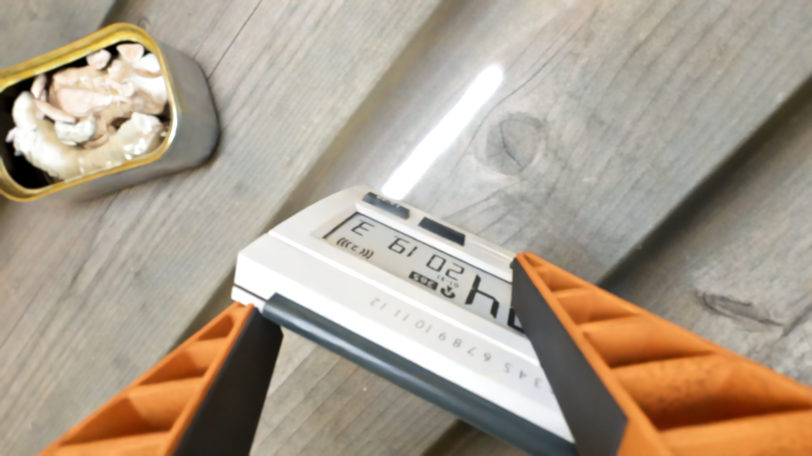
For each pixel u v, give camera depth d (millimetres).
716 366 59
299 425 176
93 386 195
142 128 159
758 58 134
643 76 140
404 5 153
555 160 148
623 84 142
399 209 134
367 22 156
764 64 133
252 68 166
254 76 166
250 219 172
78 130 160
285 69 164
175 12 170
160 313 184
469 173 154
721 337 143
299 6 160
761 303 140
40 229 193
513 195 152
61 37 181
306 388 174
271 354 96
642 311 72
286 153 167
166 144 145
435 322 89
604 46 142
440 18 151
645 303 146
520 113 149
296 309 86
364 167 161
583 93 144
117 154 159
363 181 162
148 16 173
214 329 86
